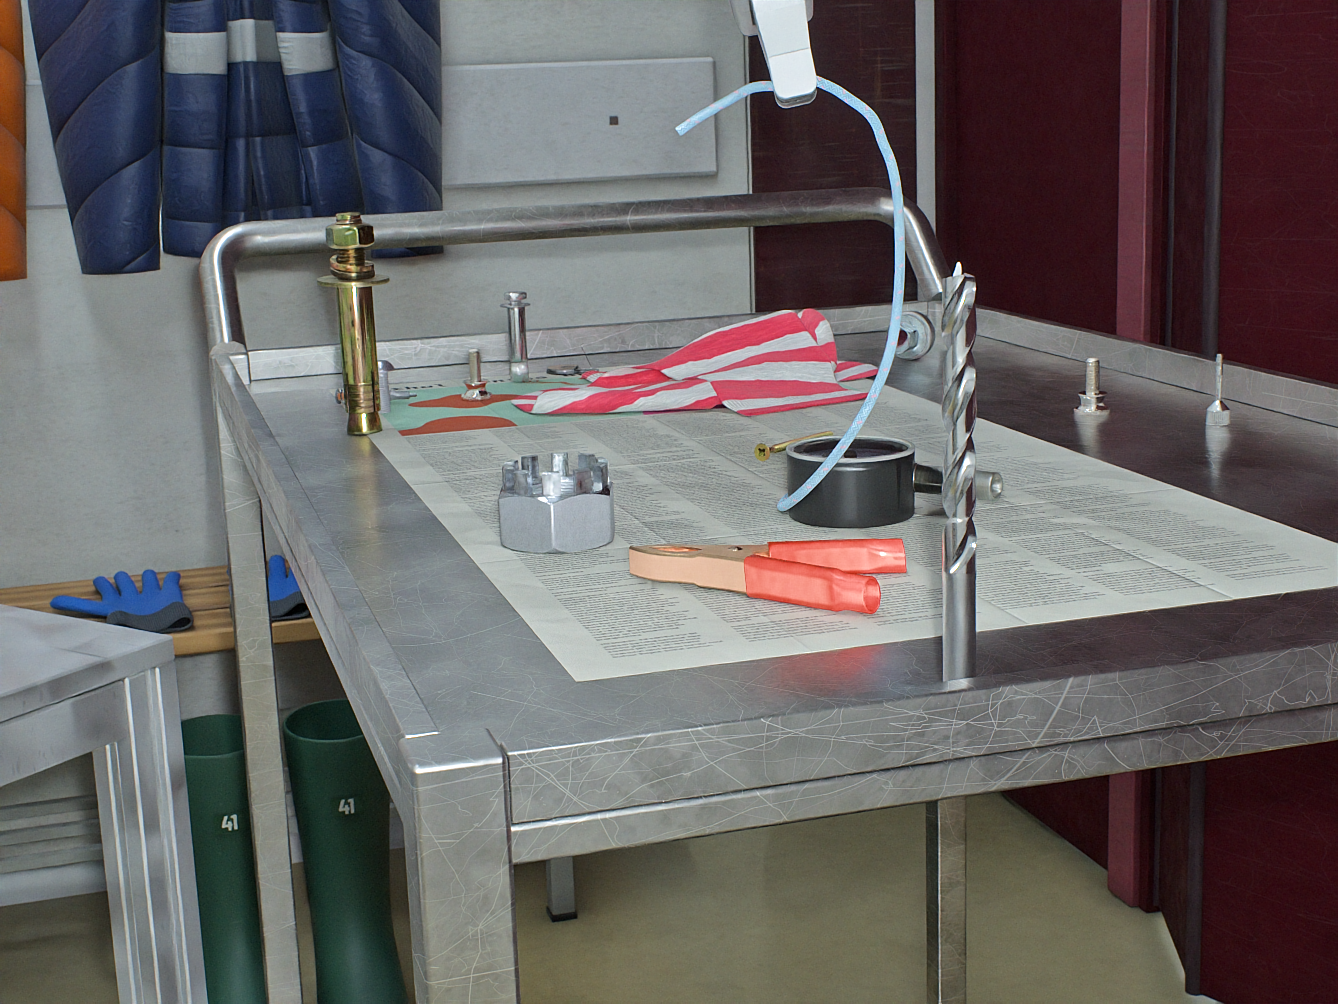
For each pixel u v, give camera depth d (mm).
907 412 1054
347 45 2311
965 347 531
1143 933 2315
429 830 476
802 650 622
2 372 2419
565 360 1308
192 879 1191
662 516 823
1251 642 547
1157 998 2152
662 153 2592
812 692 580
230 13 2289
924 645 624
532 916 2427
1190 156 2065
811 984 2217
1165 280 2196
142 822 1152
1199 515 787
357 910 2066
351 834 2045
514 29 2519
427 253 2393
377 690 542
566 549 763
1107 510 803
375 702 549
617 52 2564
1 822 2533
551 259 2595
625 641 640
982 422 1015
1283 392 1006
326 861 2056
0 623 1201
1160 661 533
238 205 2314
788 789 506
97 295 2434
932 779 517
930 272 1403
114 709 1128
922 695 512
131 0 2219
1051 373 1172
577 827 490
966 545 546
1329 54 1816
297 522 752
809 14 867
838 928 2360
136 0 2221
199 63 2249
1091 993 2169
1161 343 2211
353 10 2297
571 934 2371
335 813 2031
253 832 1320
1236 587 677
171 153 2283
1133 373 1152
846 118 2671
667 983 2233
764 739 500
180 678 2545
